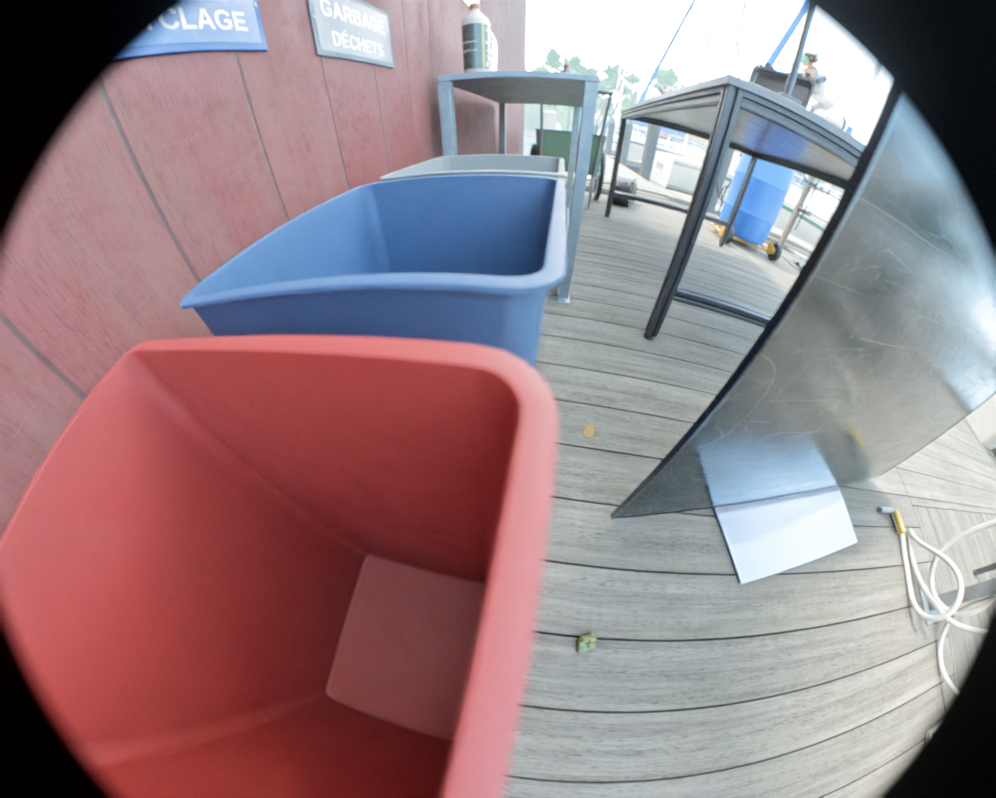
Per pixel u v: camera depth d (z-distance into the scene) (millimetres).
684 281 1295
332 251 346
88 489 101
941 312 104
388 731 341
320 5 155
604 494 643
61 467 81
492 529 221
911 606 333
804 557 495
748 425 297
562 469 682
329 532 433
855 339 167
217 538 229
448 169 620
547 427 80
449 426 126
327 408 134
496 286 126
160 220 158
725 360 925
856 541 486
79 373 120
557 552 572
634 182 2023
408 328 167
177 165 147
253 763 152
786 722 293
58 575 68
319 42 203
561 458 699
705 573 525
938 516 451
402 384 109
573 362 893
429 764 275
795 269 1834
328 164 366
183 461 190
